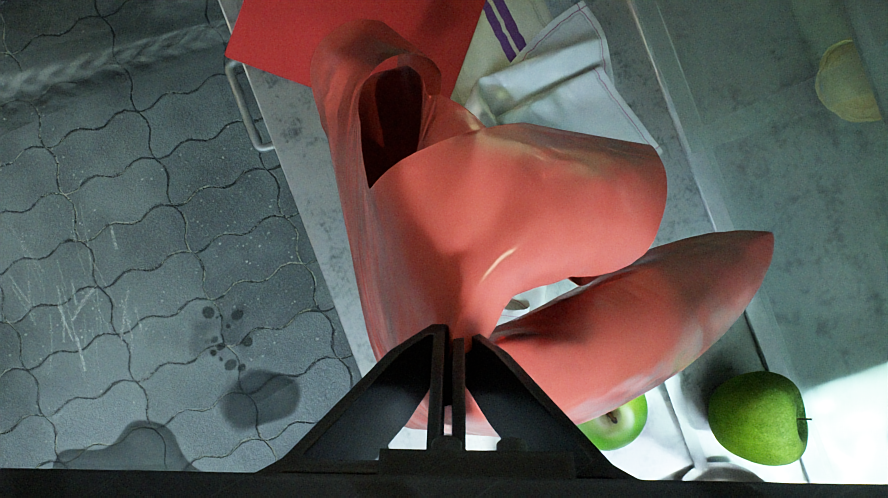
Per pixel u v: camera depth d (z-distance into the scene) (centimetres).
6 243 142.5
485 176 14.9
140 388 142.2
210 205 141.0
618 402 22.3
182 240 141.3
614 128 58.7
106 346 142.3
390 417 13.1
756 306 58.4
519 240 13.6
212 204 141.0
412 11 59.3
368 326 38.3
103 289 142.0
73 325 142.4
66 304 142.3
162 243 141.5
